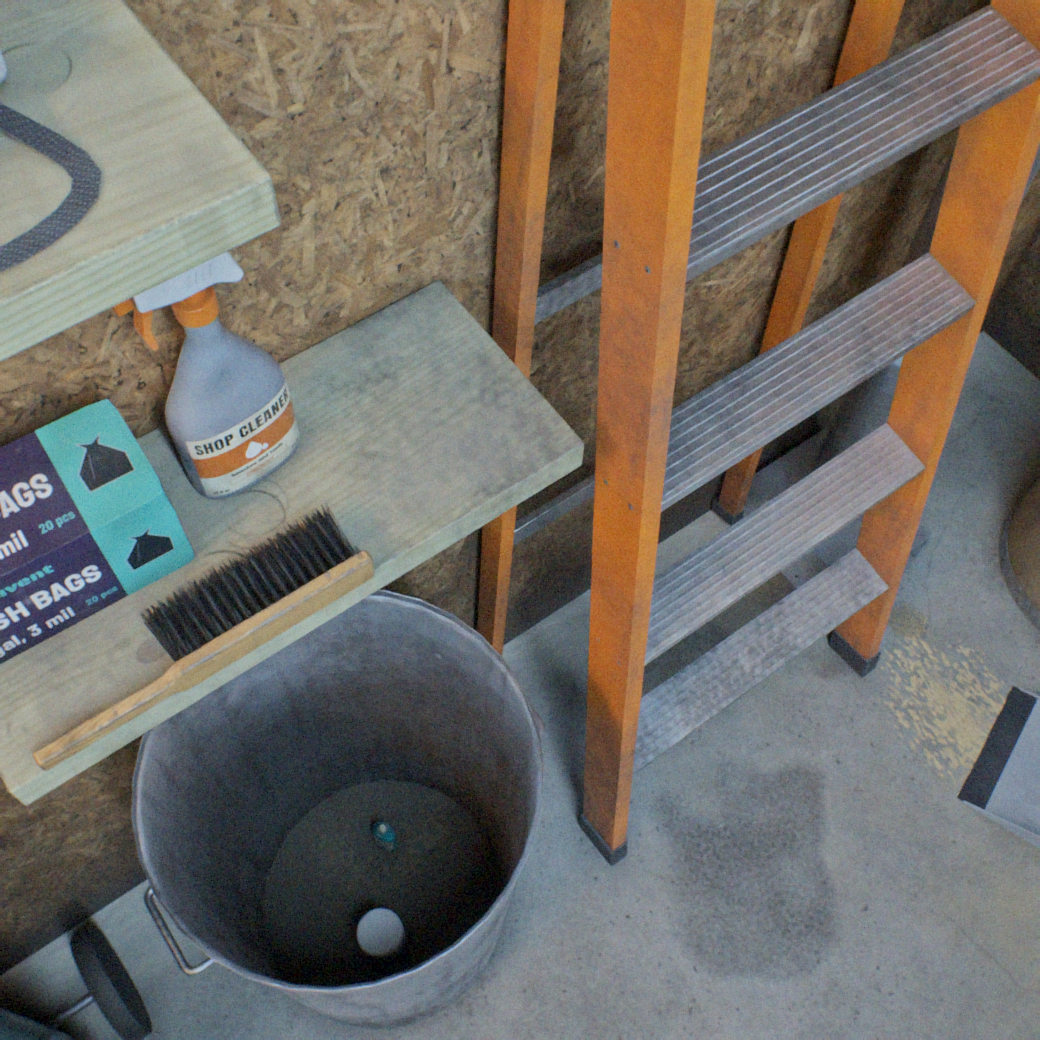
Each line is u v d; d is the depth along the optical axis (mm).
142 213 607
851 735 2021
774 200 983
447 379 1115
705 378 1766
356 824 1913
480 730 1607
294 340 1111
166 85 655
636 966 1827
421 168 1043
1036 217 2145
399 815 1922
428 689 1616
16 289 581
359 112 950
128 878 1824
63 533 897
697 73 807
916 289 1327
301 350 1129
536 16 915
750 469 2010
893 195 1695
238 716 1540
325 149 957
